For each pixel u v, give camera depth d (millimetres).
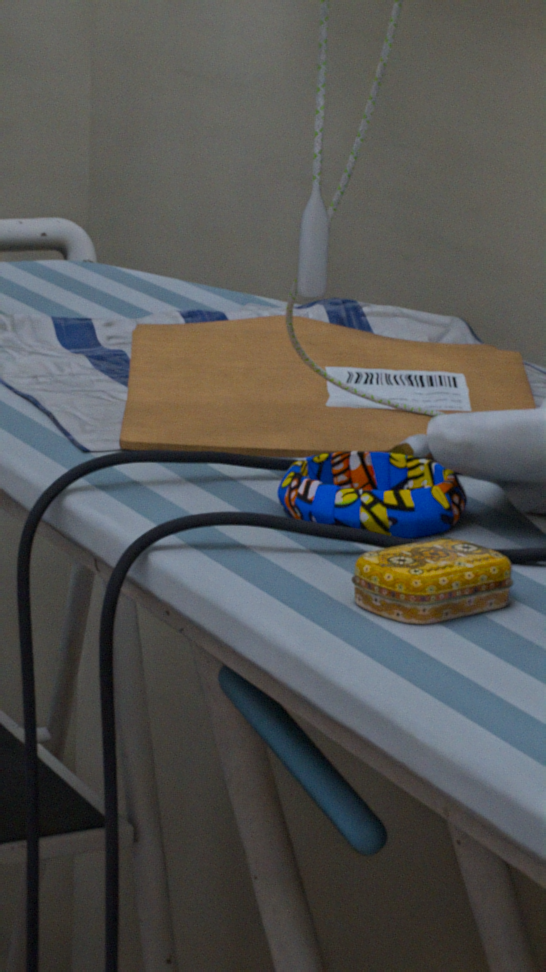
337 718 867
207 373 1286
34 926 1137
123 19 2032
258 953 1945
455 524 1063
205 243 1925
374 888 1759
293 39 1763
